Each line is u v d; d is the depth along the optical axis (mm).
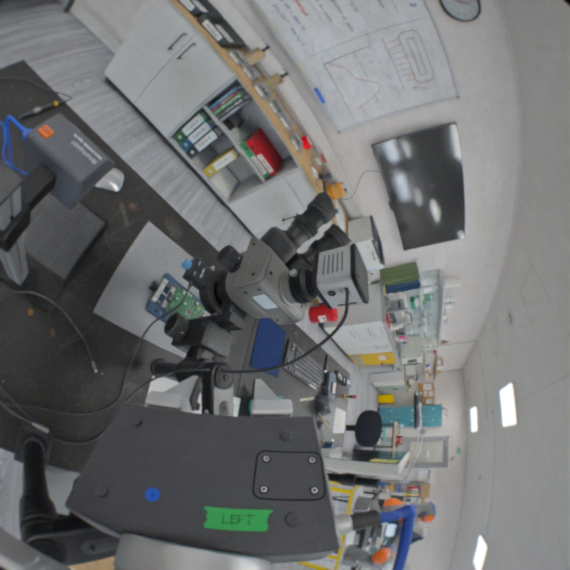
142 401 401
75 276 326
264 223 1860
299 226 326
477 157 1216
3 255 140
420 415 880
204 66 828
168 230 532
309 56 957
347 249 267
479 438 3075
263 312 357
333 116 1317
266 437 102
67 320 303
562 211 750
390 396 5702
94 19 483
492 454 2215
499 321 2407
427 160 1348
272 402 129
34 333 245
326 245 368
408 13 527
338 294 269
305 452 93
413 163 1409
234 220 1899
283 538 54
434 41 632
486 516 1633
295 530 57
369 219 1907
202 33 637
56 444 225
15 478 327
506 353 2173
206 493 69
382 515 70
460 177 1357
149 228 482
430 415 4681
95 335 347
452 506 3202
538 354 1330
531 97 540
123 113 1004
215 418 110
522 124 794
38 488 98
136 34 578
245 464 86
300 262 367
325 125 1400
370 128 1339
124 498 57
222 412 284
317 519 61
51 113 237
